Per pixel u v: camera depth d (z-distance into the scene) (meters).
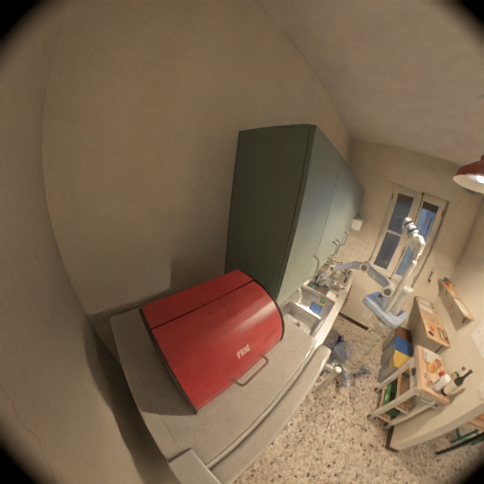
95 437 0.091
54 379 0.095
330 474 0.472
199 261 0.677
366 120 1.135
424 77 0.335
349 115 1.172
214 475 0.123
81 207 0.293
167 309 0.330
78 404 0.112
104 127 0.261
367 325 2.082
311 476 0.488
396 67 0.391
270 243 0.572
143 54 0.220
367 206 1.876
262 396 0.297
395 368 1.099
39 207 0.181
